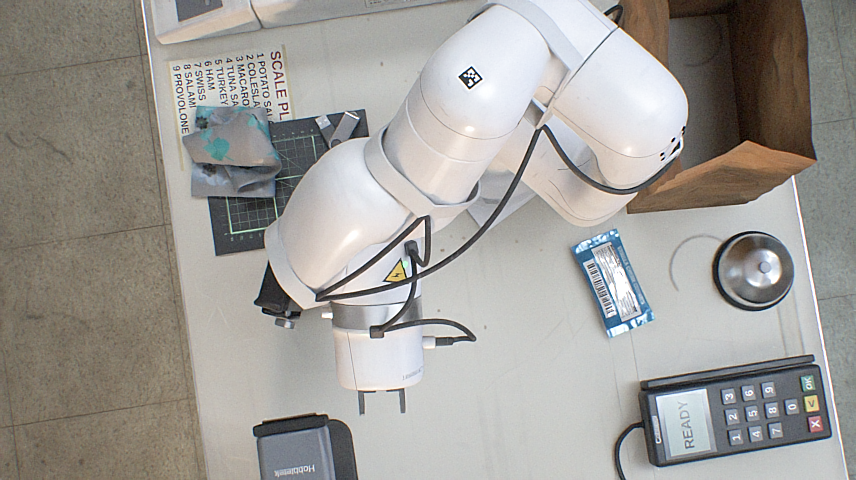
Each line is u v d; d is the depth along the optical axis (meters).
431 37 1.473
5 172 2.387
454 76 0.935
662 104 0.982
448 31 1.473
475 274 1.449
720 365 1.440
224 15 1.387
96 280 2.370
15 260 2.373
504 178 1.377
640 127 0.981
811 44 2.409
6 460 2.341
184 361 2.357
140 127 2.395
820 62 2.406
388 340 1.135
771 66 1.291
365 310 1.118
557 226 1.454
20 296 2.367
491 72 0.937
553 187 1.185
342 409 1.436
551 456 1.432
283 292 1.273
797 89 1.196
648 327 1.444
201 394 1.437
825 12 2.414
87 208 2.381
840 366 2.357
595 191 1.094
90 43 2.408
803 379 1.405
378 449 1.432
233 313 1.445
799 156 1.159
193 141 1.430
